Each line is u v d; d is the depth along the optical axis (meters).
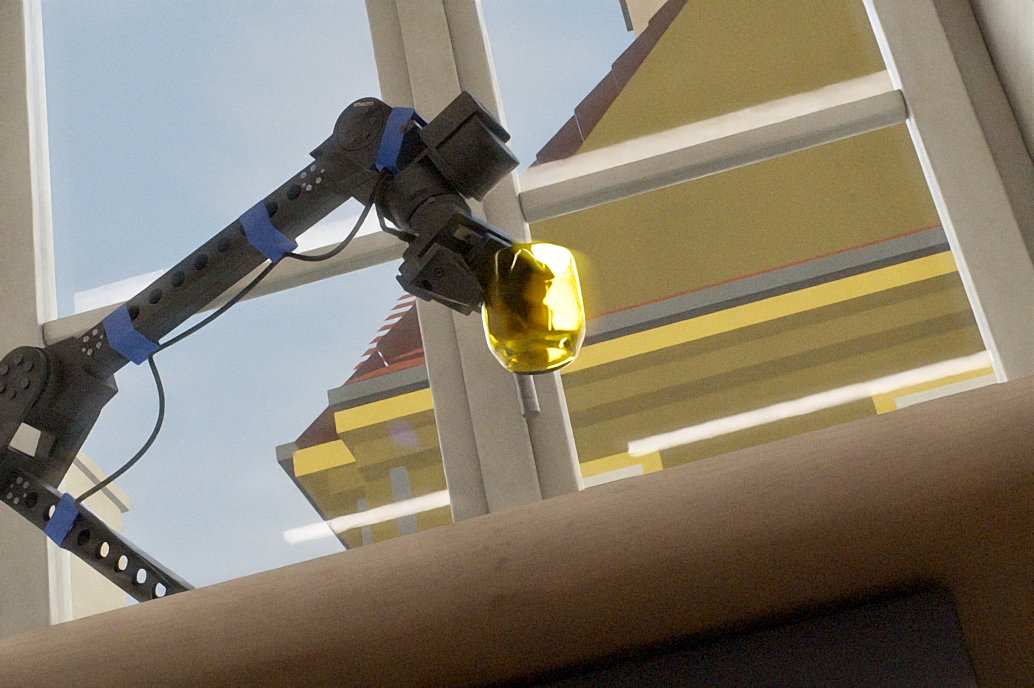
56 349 1.691
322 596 0.566
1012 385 0.554
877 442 0.550
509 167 1.531
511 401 1.715
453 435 1.728
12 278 1.932
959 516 0.546
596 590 0.554
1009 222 1.706
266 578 0.577
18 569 1.762
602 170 1.849
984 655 0.653
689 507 0.554
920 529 0.548
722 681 0.573
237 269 1.641
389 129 1.558
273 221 1.614
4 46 2.095
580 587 0.554
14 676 0.577
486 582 0.558
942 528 0.549
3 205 1.983
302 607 0.566
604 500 0.563
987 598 0.605
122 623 0.579
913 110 1.788
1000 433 0.543
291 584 0.572
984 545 0.565
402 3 1.976
